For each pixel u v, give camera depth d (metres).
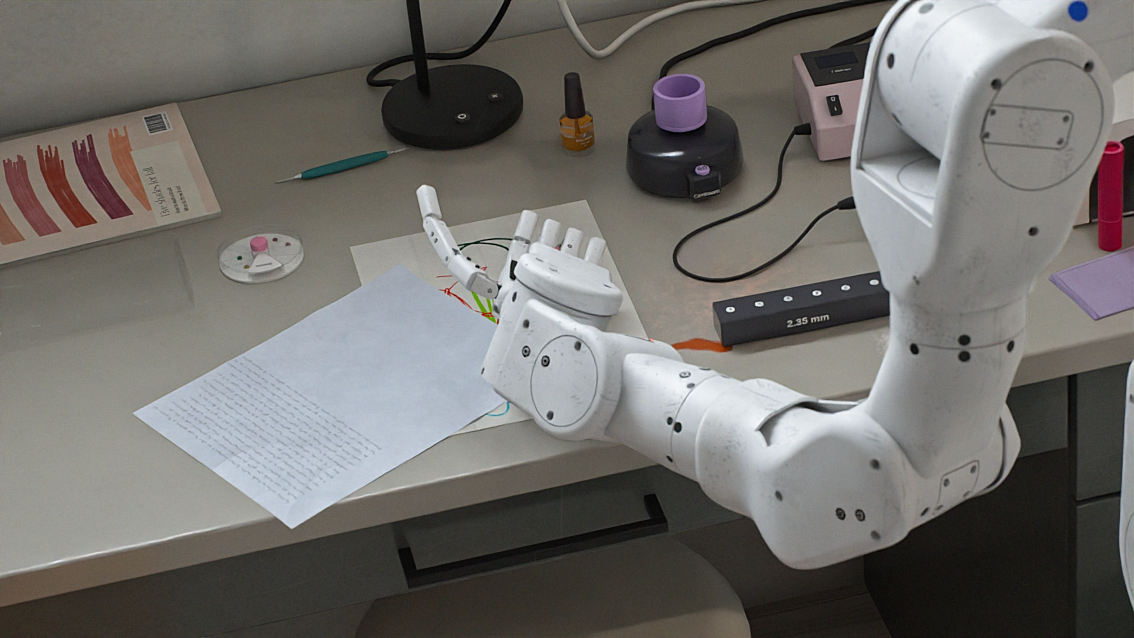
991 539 2.856
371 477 2.399
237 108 2.888
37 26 2.836
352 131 2.834
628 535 2.433
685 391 2.165
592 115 2.820
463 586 2.710
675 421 2.159
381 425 2.454
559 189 2.720
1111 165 2.517
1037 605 2.748
